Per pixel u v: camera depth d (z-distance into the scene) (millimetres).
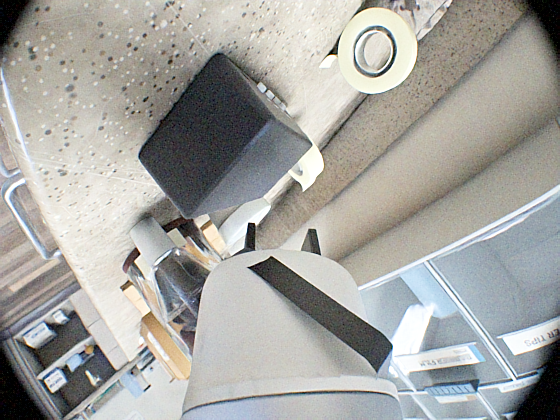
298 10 136
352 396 67
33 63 63
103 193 134
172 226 239
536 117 340
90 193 126
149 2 77
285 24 138
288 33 147
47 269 1835
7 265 1425
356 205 618
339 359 86
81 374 2393
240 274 106
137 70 94
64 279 2157
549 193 226
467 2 323
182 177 126
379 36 265
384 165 533
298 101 245
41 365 2199
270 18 126
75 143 97
